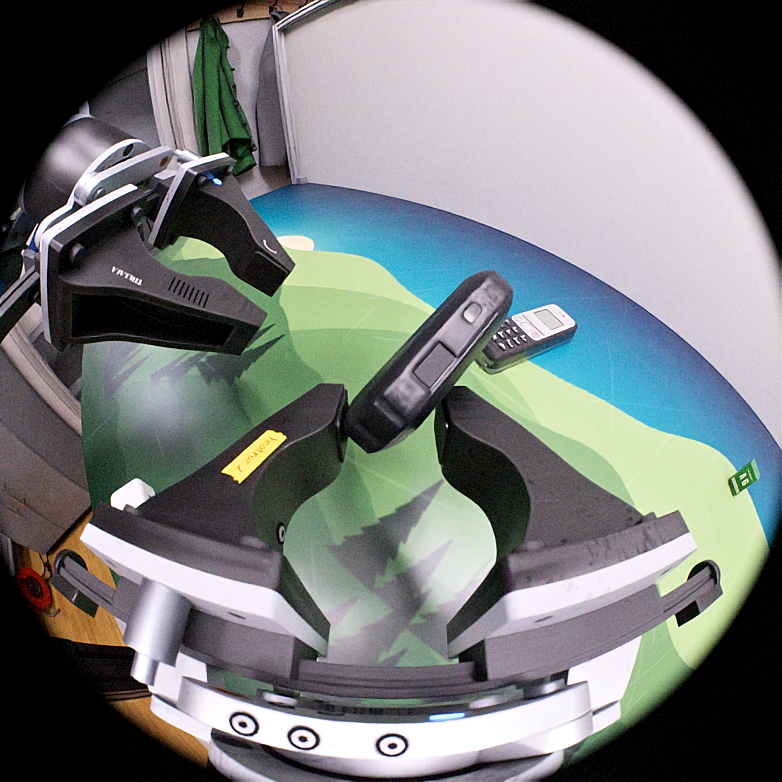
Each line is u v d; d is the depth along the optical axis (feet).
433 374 0.217
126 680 0.354
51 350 5.135
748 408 0.748
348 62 1.272
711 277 0.742
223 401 0.918
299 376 0.968
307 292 1.261
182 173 0.270
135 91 3.584
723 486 0.570
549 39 0.486
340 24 0.947
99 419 0.884
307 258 1.465
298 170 2.567
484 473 0.248
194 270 1.556
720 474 0.602
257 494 0.192
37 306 2.177
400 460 0.782
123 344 1.174
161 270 0.229
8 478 1.302
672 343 1.040
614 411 0.831
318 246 1.549
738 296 0.631
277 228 1.805
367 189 2.213
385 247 1.494
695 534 0.510
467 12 0.556
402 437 0.230
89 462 0.758
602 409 0.839
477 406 0.282
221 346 0.323
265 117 2.479
